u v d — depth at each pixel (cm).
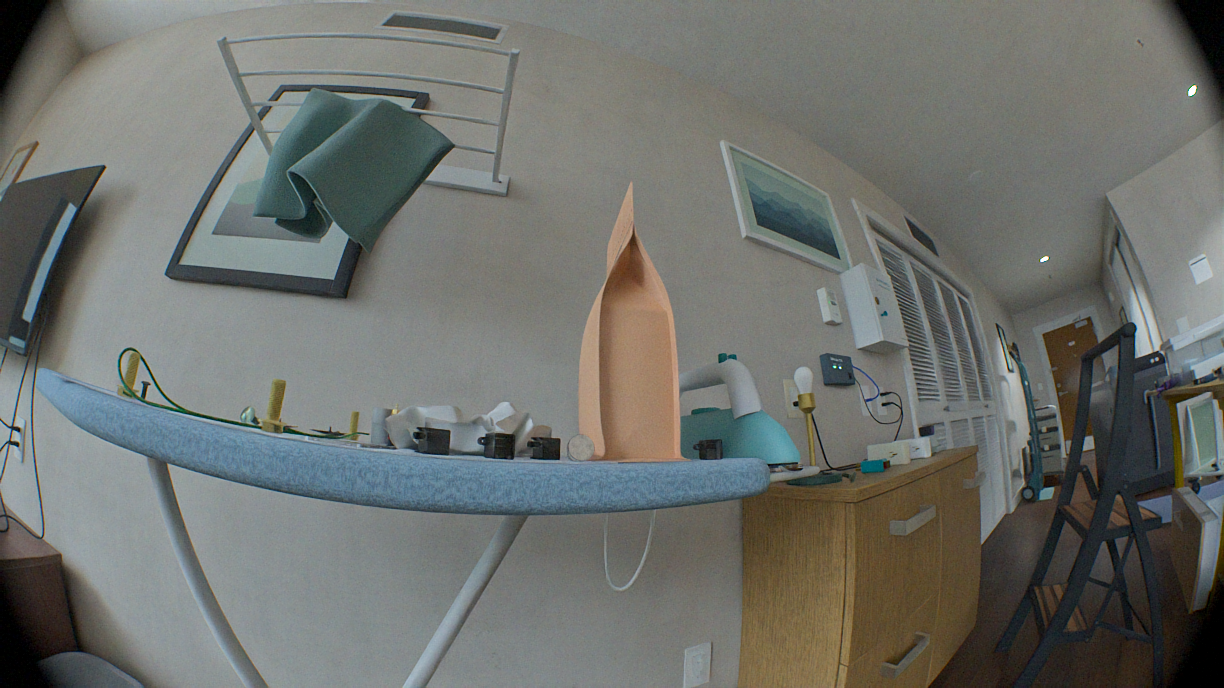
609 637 54.9
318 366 51.4
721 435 37.1
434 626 45.2
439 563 49.6
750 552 67.4
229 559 33.6
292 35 31.1
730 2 94.8
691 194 100.9
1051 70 61.5
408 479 15.4
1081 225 147.1
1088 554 25.9
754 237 102.5
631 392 27.1
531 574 54.6
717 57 120.1
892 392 104.2
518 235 74.7
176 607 23.7
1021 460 208.4
